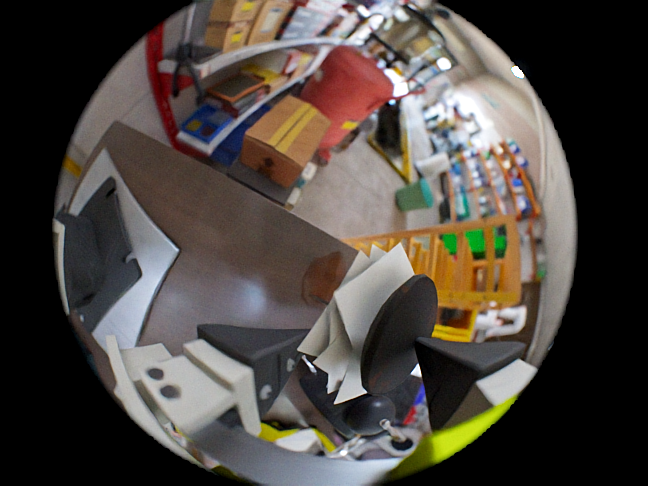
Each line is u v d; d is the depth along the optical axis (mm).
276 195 462
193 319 113
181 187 122
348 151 1256
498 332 550
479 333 1022
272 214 169
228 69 372
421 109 3622
